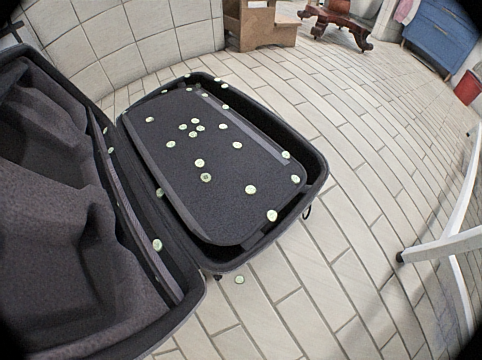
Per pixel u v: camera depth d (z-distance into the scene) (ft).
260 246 0.697
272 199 0.816
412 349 0.510
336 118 1.462
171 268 0.633
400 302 0.720
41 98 0.404
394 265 0.852
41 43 0.744
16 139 0.296
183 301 0.413
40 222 0.223
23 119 0.318
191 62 1.979
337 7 2.120
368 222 1.012
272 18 1.725
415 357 0.463
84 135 0.649
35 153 0.378
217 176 0.846
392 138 1.381
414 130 1.456
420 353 0.465
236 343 0.716
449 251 0.458
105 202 0.513
